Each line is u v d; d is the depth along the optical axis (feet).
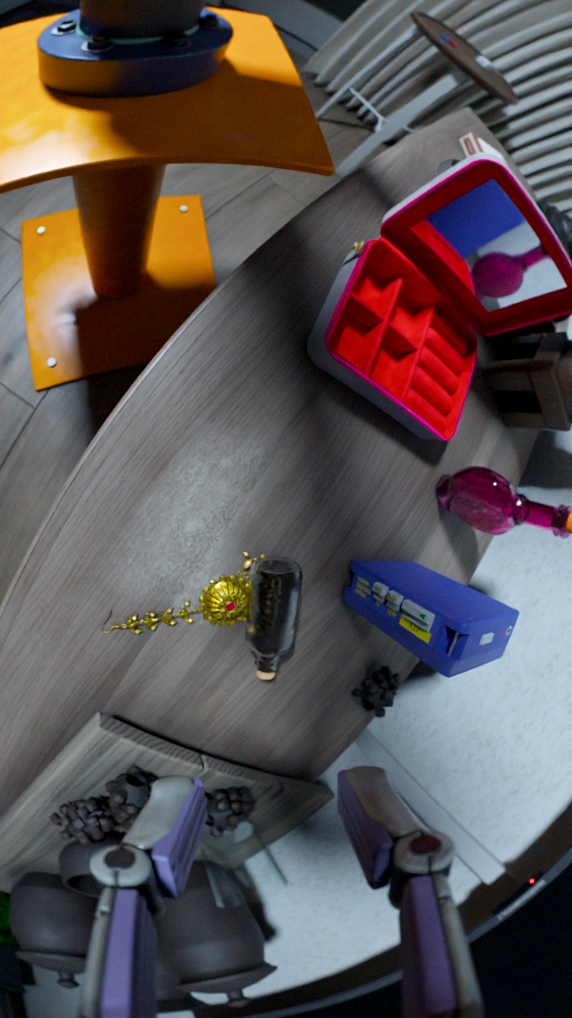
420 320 0.866
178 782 0.229
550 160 1.398
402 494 1.039
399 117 1.464
